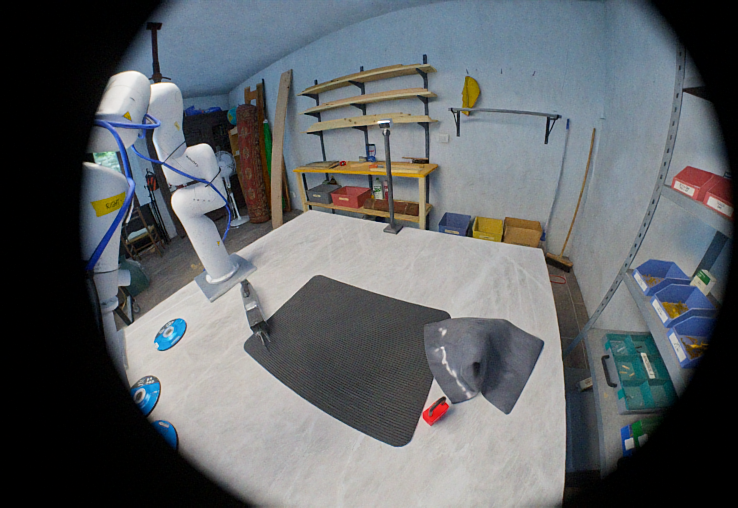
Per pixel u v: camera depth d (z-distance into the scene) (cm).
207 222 46.6
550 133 148.1
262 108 260.2
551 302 43.1
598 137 129.2
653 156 66.1
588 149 137.7
